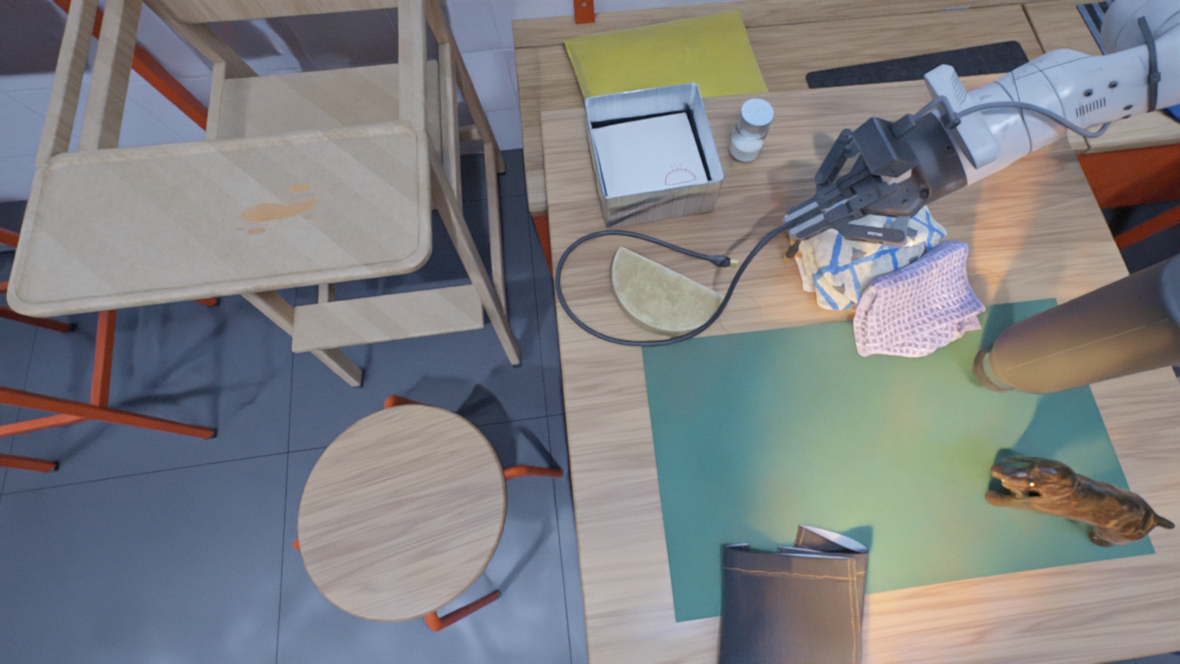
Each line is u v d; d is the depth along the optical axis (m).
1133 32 0.431
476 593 1.198
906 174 0.494
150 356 1.339
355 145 0.671
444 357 1.363
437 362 1.358
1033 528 0.575
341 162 0.663
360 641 1.161
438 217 1.485
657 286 0.620
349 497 0.834
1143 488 0.595
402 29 0.748
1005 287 0.666
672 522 0.566
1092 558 0.568
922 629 0.544
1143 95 0.425
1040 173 0.721
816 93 0.750
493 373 1.354
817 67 1.128
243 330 1.367
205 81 1.177
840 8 1.182
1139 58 0.409
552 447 1.303
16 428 1.011
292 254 0.622
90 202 0.634
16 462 1.162
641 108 0.681
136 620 1.161
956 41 1.164
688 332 0.615
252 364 1.341
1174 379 0.636
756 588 0.535
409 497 0.837
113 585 1.180
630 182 0.664
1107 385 0.631
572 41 1.065
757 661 0.516
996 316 0.651
